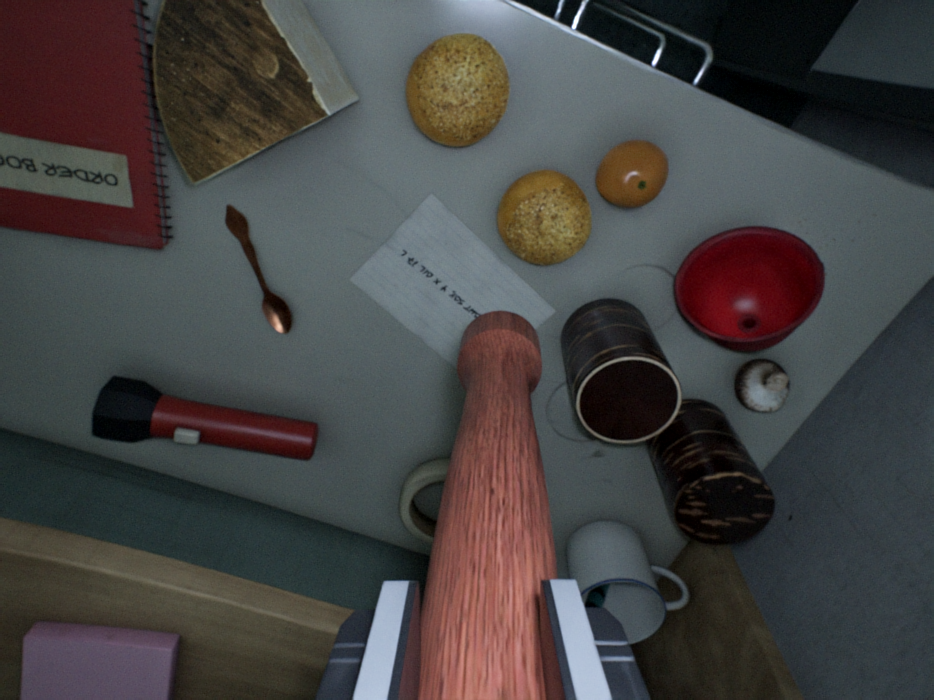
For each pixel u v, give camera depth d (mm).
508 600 143
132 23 469
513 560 155
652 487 664
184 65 397
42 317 590
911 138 750
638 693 104
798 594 656
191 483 677
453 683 126
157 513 633
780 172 516
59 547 385
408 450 650
